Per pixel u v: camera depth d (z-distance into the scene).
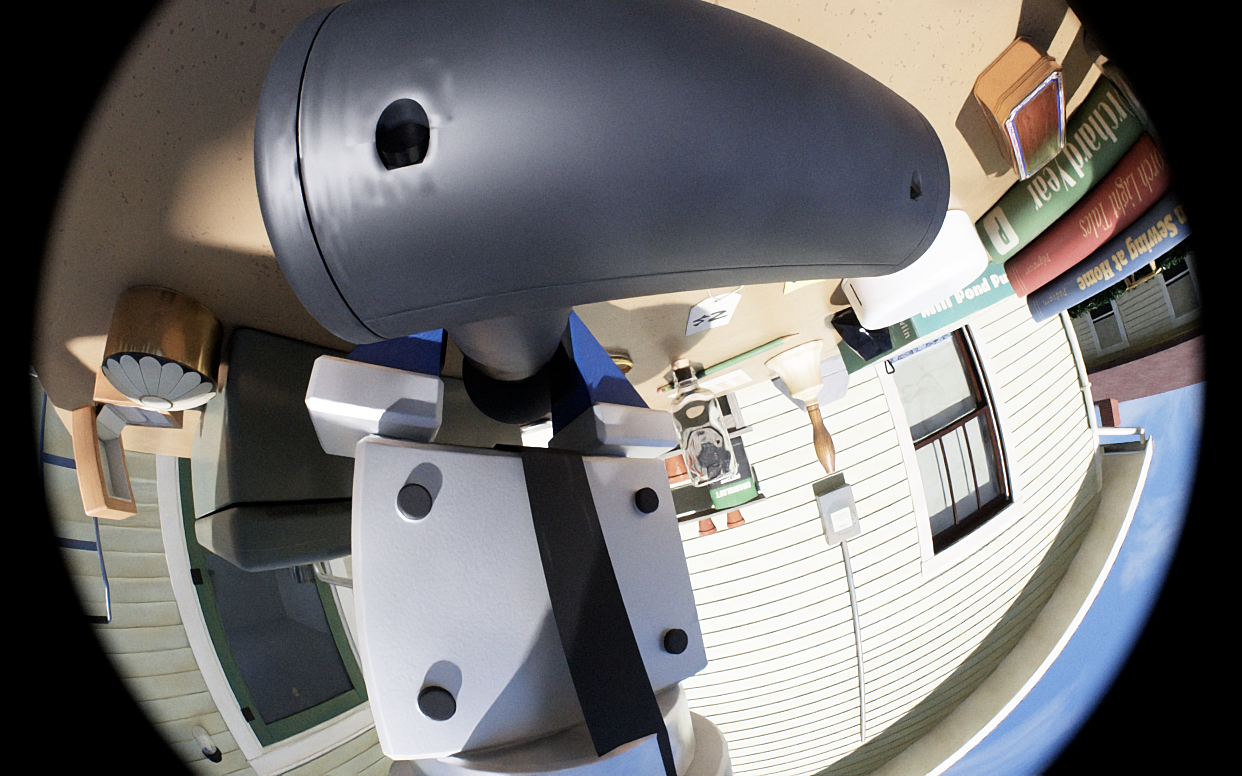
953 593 1.345
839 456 1.831
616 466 0.078
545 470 0.066
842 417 1.872
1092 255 0.061
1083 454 1.055
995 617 1.120
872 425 1.804
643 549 0.070
